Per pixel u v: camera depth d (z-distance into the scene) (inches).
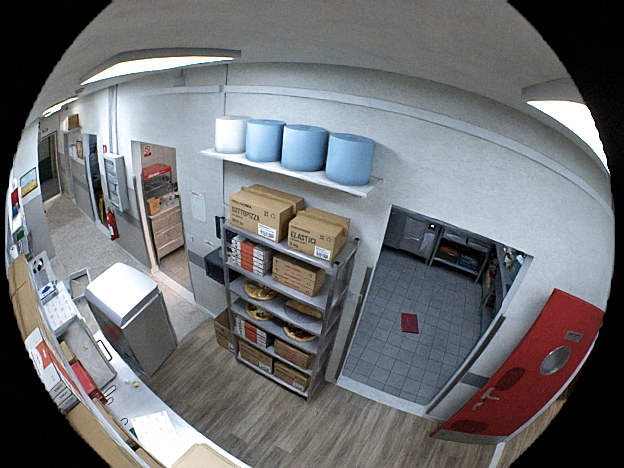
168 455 45.11
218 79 77.00
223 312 119.44
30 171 102.03
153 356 97.35
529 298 56.99
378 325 142.60
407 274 184.11
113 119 118.33
